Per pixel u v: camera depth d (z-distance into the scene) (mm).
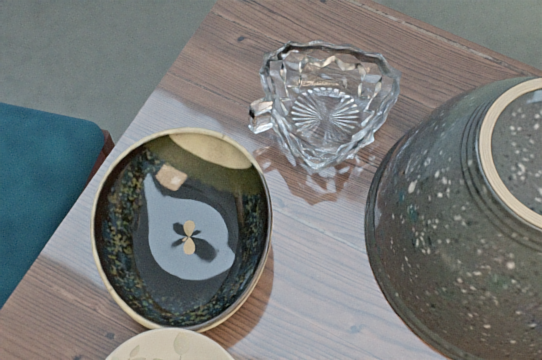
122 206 623
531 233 495
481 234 516
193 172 651
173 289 610
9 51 1696
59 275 632
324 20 743
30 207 1031
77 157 1072
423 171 559
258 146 683
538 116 528
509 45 1702
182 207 644
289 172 672
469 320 554
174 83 712
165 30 1721
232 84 711
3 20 1733
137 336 555
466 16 1736
